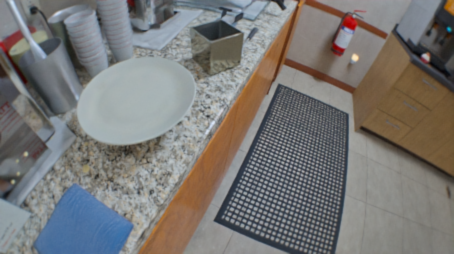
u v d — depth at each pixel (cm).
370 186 129.0
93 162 30.8
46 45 31.7
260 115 165.6
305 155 142.9
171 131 37.2
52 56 27.8
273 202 117.7
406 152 154.4
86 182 28.2
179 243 63.3
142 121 30.4
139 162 32.2
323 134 158.1
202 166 47.6
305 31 181.9
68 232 21.8
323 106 181.4
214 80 48.1
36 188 25.3
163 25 64.3
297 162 138.3
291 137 152.7
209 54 43.8
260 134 151.7
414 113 120.0
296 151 144.9
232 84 47.8
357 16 144.4
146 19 58.6
